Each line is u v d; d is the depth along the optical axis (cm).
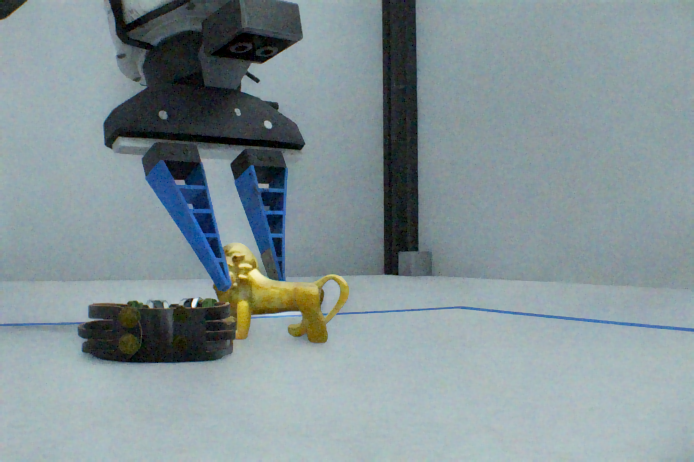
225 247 51.0
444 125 133.2
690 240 91.4
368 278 127.4
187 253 125.8
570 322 58.6
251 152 54.1
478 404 30.2
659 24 95.1
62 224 117.4
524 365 39.2
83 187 118.9
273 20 49.3
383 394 32.5
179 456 22.7
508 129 119.7
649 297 80.2
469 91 127.6
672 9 93.3
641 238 97.9
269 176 55.7
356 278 127.6
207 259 49.2
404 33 140.0
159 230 123.9
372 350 45.5
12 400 29.7
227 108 54.4
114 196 121.0
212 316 41.4
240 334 49.9
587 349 44.2
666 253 94.5
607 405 29.1
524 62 116.6
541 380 34.9
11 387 32.3
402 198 138.0
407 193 139.4
